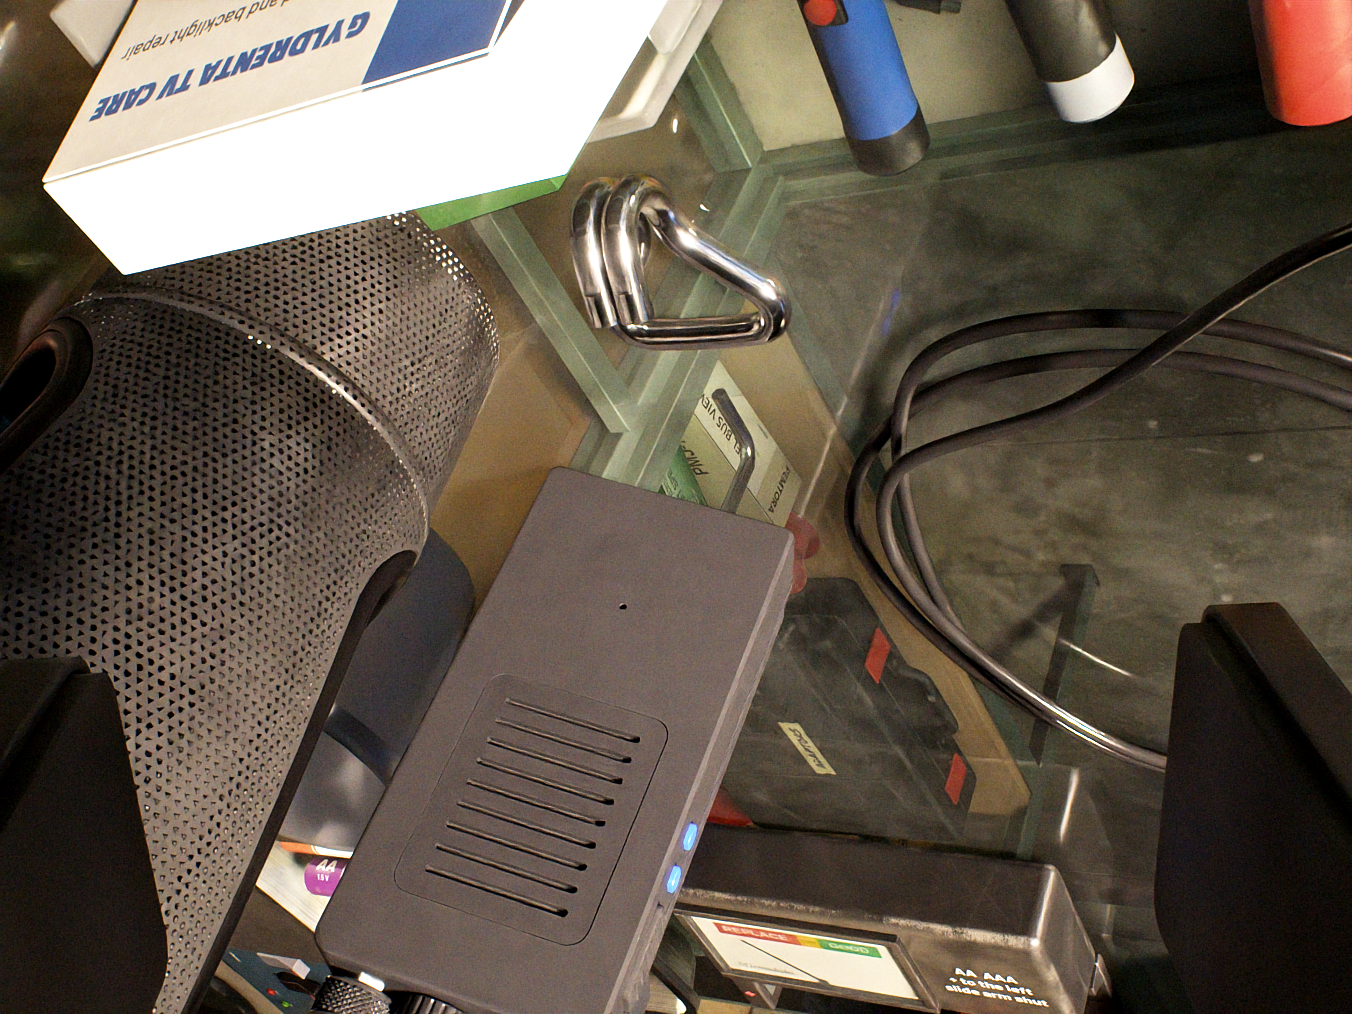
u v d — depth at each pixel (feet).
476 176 0.678
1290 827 0.348
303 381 0.889
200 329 0.879
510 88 0.634
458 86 0.641
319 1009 0.926
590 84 0.676
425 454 0.967
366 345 0.929
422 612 1.235
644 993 1.000
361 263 0.948
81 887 0.387
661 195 0.884
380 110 0.667
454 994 0.918
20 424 0.830
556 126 0.656
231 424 0.851
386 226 0.969
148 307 0.888
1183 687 0.418
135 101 0.776
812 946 1.439
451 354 0.987
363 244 0.954
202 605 0.801
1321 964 0.334
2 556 0.769
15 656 0.742
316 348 0.907
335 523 0.878
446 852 0.970
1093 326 0.837
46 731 0.380
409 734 1.203
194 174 0.740
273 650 0.828
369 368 0.927
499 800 0.990
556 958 0.929
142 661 0.770
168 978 0.757
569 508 1.122
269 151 0.710
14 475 0.803
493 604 1.075
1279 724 0.365
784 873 1.428
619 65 0.694
